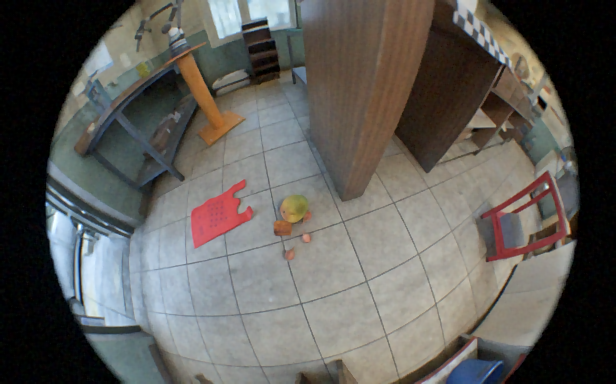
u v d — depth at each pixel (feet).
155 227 2.595
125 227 2.218
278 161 3.202
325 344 1.632
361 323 1.761
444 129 2.024
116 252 2.133
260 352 1.549
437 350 1.222
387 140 1.464
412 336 1.509
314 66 1.619
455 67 1.119
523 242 1.083
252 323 1.803
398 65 0.689
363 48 0.697
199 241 2.431
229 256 2.325
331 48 1.037
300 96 4.573
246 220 2.577
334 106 1.609
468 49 0.668
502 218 1.656
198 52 3.625
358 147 1.455
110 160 1.534
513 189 2.528
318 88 1.844
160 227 2.602
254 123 3.959
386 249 2.273
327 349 1.586
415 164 3.038
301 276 2.167
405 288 1.941
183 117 3.611
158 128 2.990
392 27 0.427
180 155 3.695
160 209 2.827
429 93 1.956
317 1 0.662
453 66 1.141
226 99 5.157
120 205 1.878
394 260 2.177
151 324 1.417
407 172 2.941
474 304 1.466
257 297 2.015
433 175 2.887
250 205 2.756
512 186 2.590
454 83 1.331
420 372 1.046
